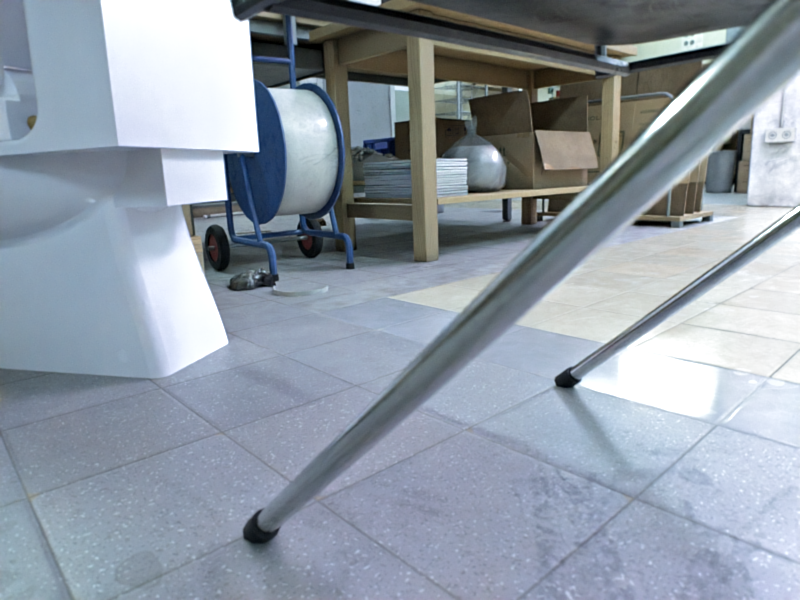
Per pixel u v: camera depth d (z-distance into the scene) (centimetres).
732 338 92.0
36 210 79.7
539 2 42.2
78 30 65.4
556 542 43.5
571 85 294.7
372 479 53.8
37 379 84.9
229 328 110.5
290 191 158.4
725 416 63.8
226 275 171.9
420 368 25.7
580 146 243.9
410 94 173.1
